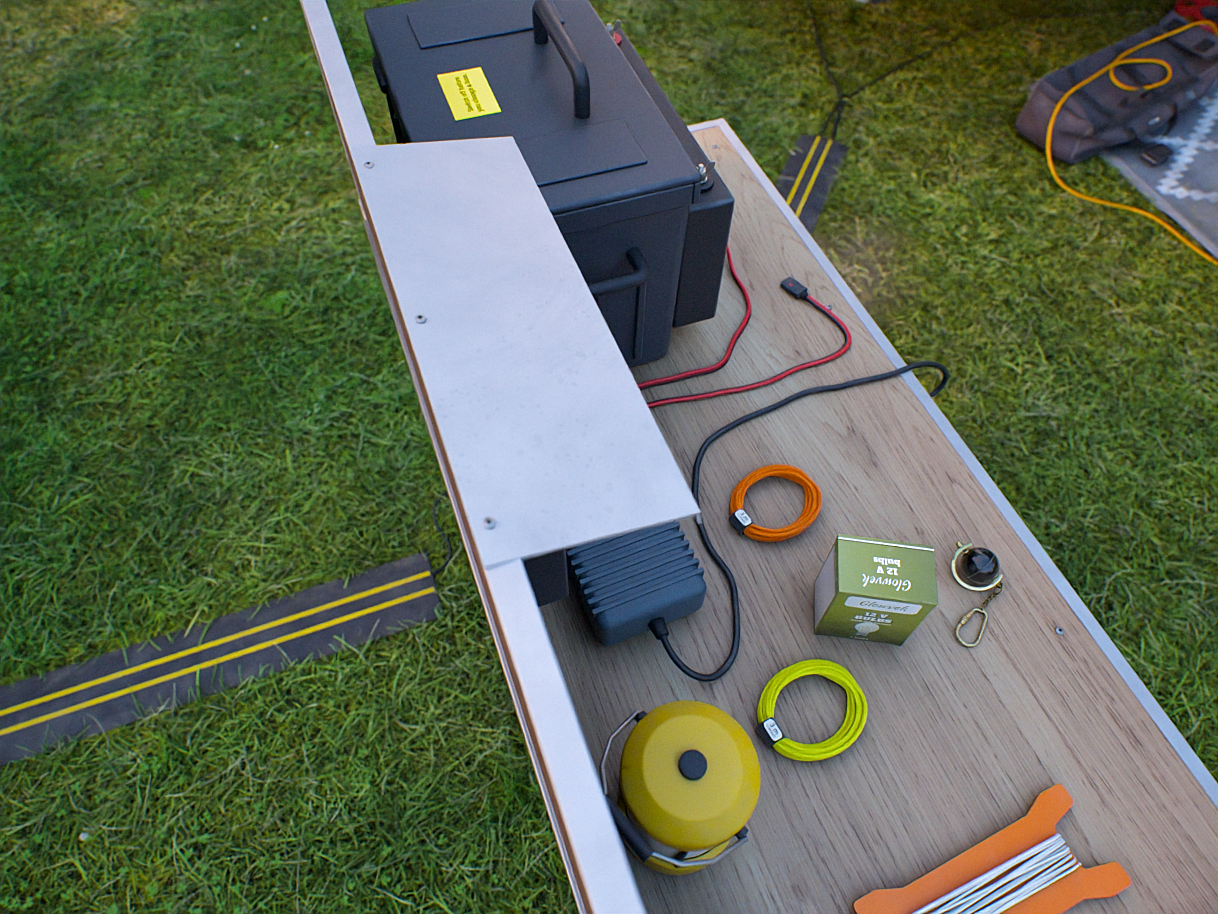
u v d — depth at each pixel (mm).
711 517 754
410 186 496
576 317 452
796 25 2588
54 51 2416
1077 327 1894
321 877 1239
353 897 1218
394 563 1525
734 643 681
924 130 2290
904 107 2360
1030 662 682
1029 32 2561
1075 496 1615
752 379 845
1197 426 1740
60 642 1427
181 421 1696
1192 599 1496
